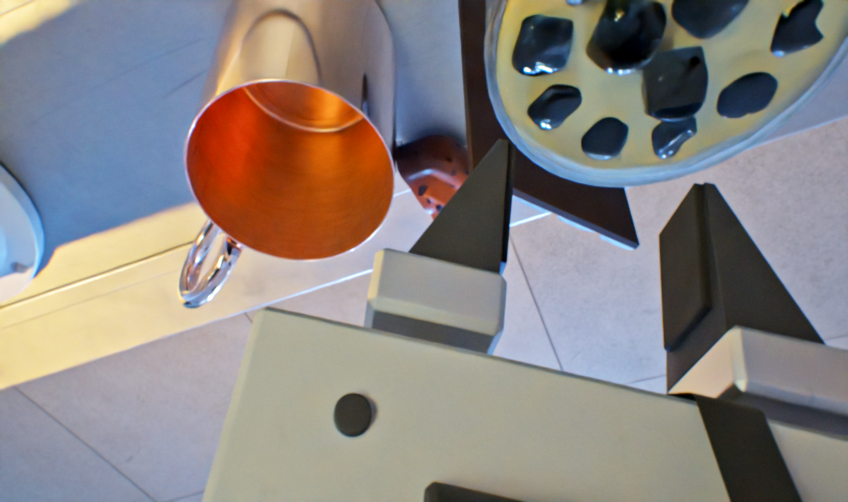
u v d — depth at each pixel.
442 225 0.146
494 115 0.274
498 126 0.271
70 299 0.464
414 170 0.372
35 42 0.356
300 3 0.302
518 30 0.180
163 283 0.459
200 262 0.358
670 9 0.178
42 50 0.358
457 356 0.124
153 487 2.275
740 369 0.134
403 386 0.120
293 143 0.376
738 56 0.189
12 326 0.485
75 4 0.343
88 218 0.425
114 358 1.879
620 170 0.213
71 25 0.350
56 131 0.388
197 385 1.953
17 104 0.378
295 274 0.454
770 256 1.646
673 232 0.170
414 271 0.134
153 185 0.409
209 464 2.199
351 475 0.112
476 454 0.116
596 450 0.119
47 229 0.431
